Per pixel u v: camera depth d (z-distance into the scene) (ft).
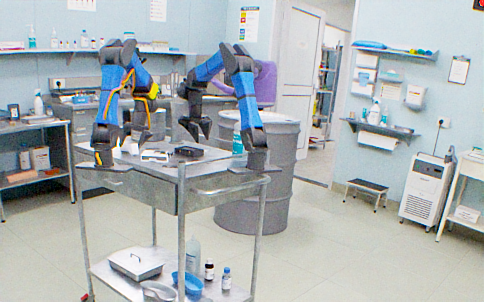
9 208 10.620
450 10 9.485
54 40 9.669
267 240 9.919
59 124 9.724
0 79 9.484
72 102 10.508
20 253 8.328
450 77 10.287
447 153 11.291
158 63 13.139
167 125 12.831
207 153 5.214
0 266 7.774
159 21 12.337
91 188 11.351
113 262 6.356
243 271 8.428
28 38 9.515
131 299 5.743
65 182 11.457
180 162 3.993
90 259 8.333
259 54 14.137
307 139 18.281
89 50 10.427
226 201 4.865
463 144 10.866
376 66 11.429
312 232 10.651
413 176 11.025
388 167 12.736
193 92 4.808
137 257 6.518
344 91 12.630
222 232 10.108
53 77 10.624
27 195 11.637
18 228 9.464
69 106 9.789
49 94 10.733
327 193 14.009
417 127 11.582
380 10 10.737
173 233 9.814
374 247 10.203
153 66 13.048
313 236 10.419
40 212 10.467
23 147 10.906
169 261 6.842
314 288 8.082
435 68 10.485
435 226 11.536
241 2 13.649
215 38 14.445
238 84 4.194
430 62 10.502
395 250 10.184
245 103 4.226
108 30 11.182
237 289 6.239
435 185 10.696
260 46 13.965
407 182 11.260
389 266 9.310
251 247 9.482
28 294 6.990
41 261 8.090
